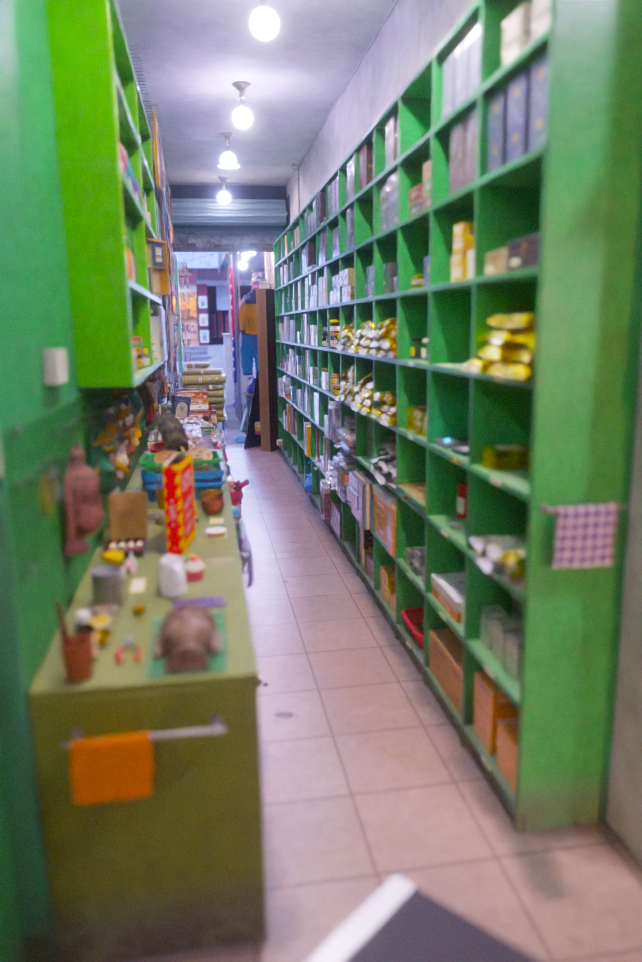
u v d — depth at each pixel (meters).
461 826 2.108
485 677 2.368
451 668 2.623
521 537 2.321
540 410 1.828
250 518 5.542
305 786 2.303
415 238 3.010
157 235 4.299
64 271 2.168
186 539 2.470
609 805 2.103
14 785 1.536
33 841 1.569
